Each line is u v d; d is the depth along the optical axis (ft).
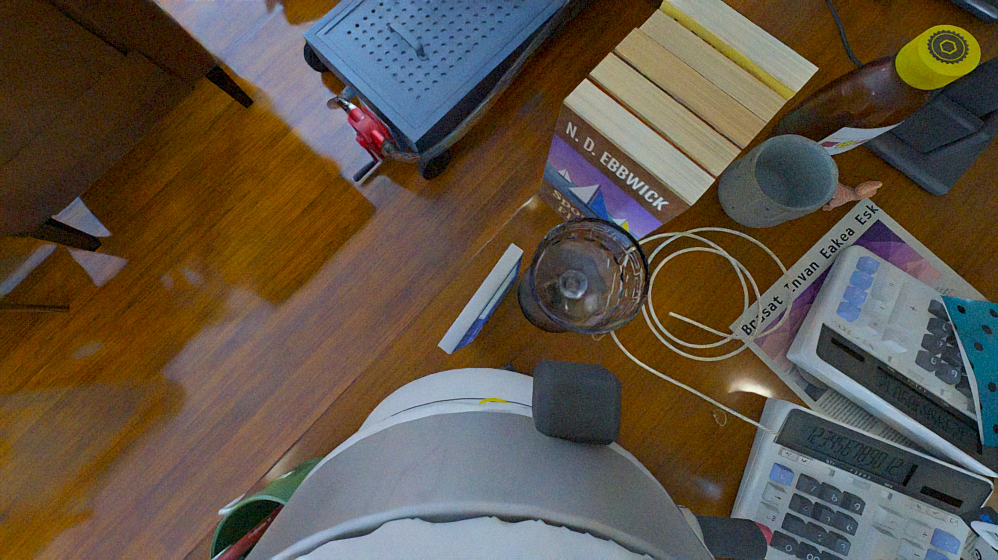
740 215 1.185
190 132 4.301
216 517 3.604
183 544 3.582
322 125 4.212
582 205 1.096
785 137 1.086
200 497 3.643
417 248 3.914
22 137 2.940
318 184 4.099
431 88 3.554
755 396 1.189
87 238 4.021
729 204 1.197
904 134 1.219
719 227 1.282
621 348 1.229
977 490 1.018
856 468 1.062
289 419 3.711
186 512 3.628
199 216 4.124
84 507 3.695
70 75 2.881
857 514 1.057
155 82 3.361
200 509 3.625
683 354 1.213
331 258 3.954
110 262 4.101
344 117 4.212
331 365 3.772
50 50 2.677
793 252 1.254
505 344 1.263
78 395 3.881
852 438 1.055
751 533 0.262
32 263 4.156
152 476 3.703
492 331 1.273
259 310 3.910
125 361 3.909
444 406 0.189
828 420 1.060
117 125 3.373
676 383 1.201
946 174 1.213
